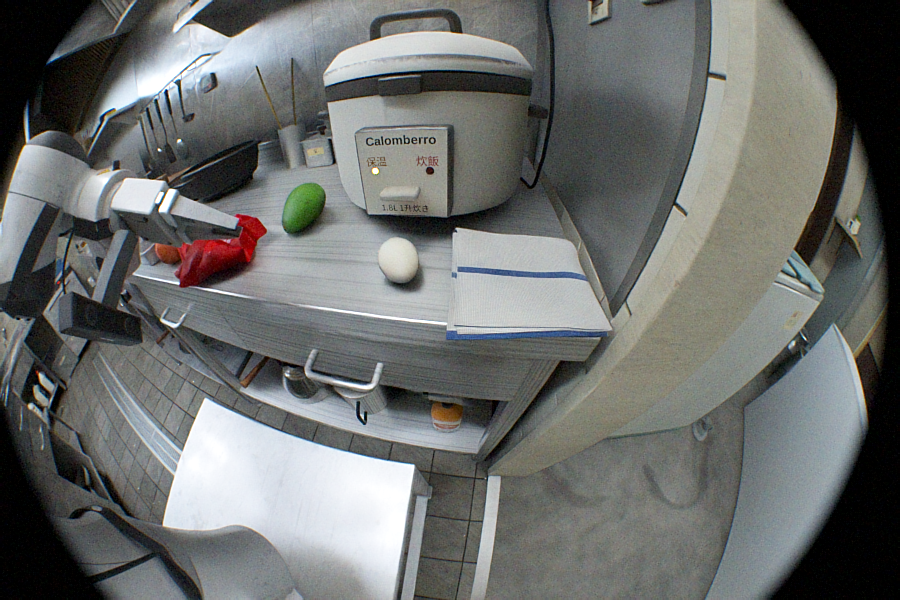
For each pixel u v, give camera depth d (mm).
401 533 211
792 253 216
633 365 190
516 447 480
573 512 609
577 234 334
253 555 135
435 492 713
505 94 227
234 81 493
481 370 282
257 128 626
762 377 738
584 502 627
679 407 542
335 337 285
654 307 148
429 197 274
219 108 557
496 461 686
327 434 850
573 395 272
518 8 341
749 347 311
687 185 113
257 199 469
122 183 110
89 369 751
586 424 303
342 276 270
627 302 198
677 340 159
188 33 294
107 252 106
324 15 378
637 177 177
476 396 335
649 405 250
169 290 299
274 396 780
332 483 249
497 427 464
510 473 683
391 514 227
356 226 345
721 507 376
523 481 721
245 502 207
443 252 296
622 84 167
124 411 676
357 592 148
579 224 326
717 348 157
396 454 811
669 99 108
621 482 648
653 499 556
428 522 635
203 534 110
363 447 825
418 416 758
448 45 178
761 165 52
